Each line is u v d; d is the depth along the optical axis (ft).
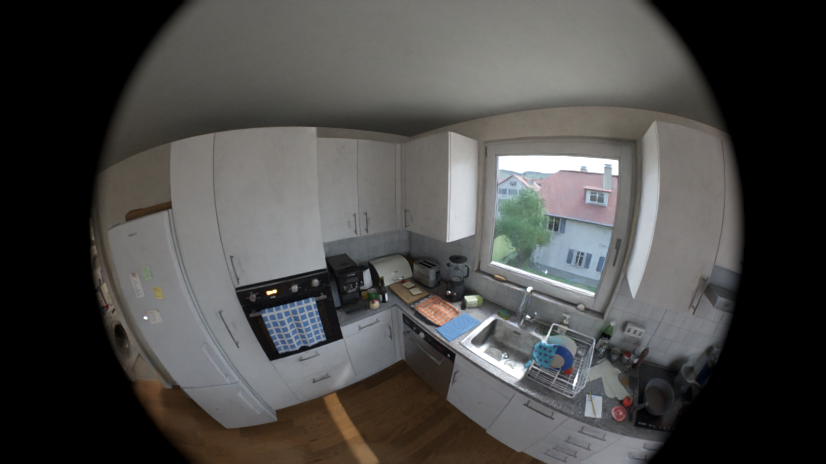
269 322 2.587
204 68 0.709
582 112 2.283
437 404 4.054
